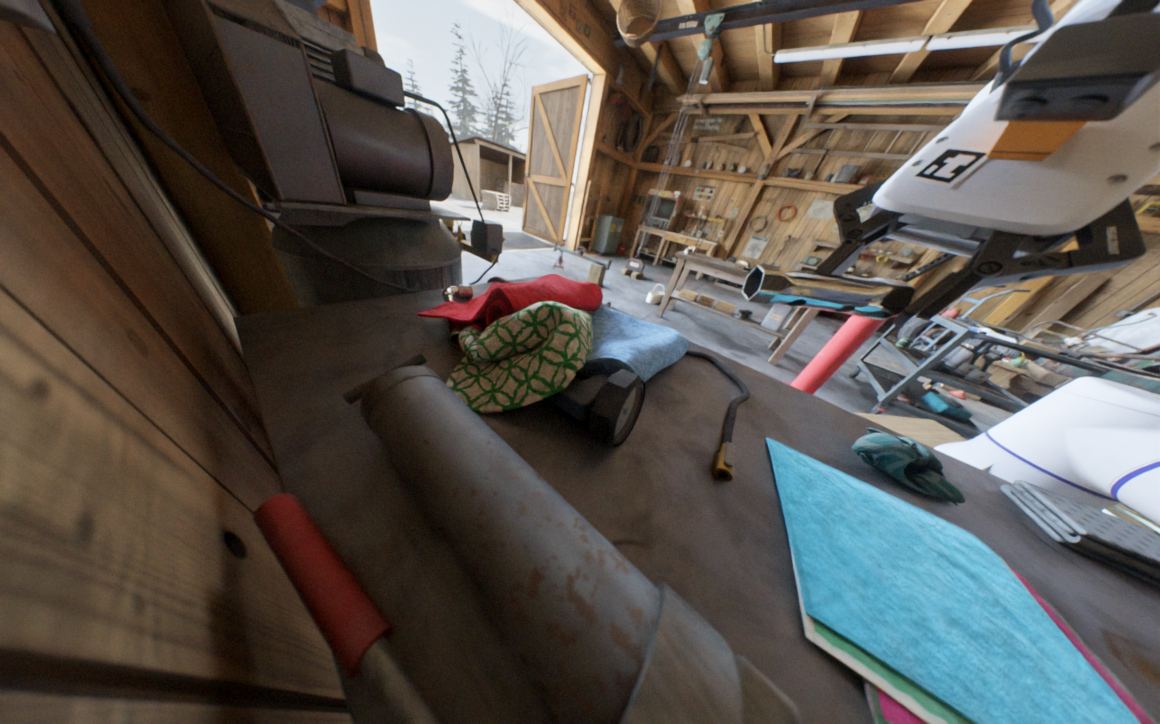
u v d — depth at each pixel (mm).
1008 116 147
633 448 248
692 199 5949
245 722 107
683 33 3389
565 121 5146
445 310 373
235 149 494
